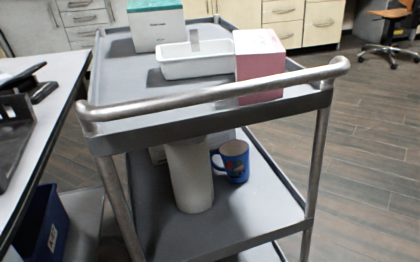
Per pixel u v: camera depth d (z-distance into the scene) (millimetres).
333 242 1298
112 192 509
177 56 755
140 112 388
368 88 2609
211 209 812
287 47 3302
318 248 1276
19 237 1091
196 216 794
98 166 478
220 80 670
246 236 733
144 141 477
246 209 807
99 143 453
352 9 3889
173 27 848
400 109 2271
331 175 1666
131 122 522
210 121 500
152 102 390
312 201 721
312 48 3455
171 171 747
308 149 1882
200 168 730
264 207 811
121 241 1346
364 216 1412
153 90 635
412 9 2714
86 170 1790
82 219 1160
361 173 1671
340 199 1510
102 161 474
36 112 680
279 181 896
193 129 497
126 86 658
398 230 1336
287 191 859
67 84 815
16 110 622
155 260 688
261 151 1023
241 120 521
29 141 576
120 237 1365
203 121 495
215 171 947
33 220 1121
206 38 973
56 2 2585
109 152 466
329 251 1261
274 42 549
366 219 1397
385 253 1241
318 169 667
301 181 1633
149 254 702
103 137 450
